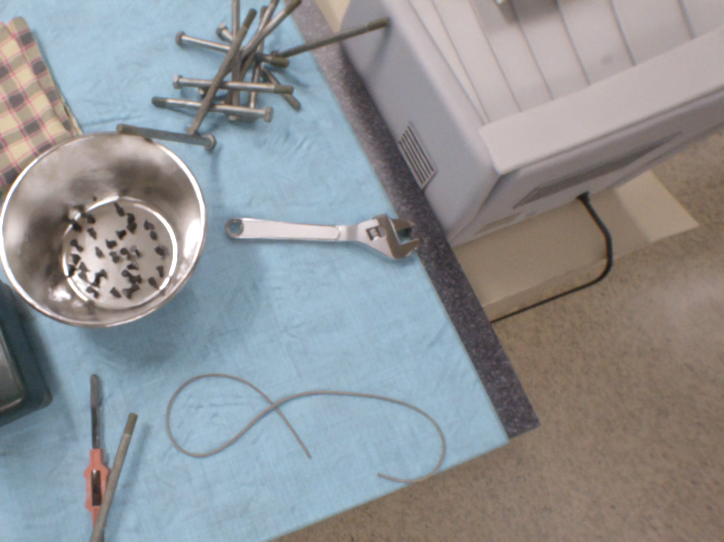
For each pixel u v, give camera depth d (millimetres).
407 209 674
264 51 742
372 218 664
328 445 608
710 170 1581
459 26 618
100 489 610
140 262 674
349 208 677
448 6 621
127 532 597
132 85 740
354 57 725
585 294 1511
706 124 620
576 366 1463
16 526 604
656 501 1373
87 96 740
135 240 682
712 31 558
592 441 1412
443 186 633
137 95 736
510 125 549
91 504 593
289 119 713
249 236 665
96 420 618
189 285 664
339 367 629
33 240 633
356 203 678
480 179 561
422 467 596
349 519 1400
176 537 592
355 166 691
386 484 594
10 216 598
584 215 791
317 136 705
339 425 612
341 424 613
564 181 624
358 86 721
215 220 683
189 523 595
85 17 775
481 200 595
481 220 669
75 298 656
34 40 748
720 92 549
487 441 599
